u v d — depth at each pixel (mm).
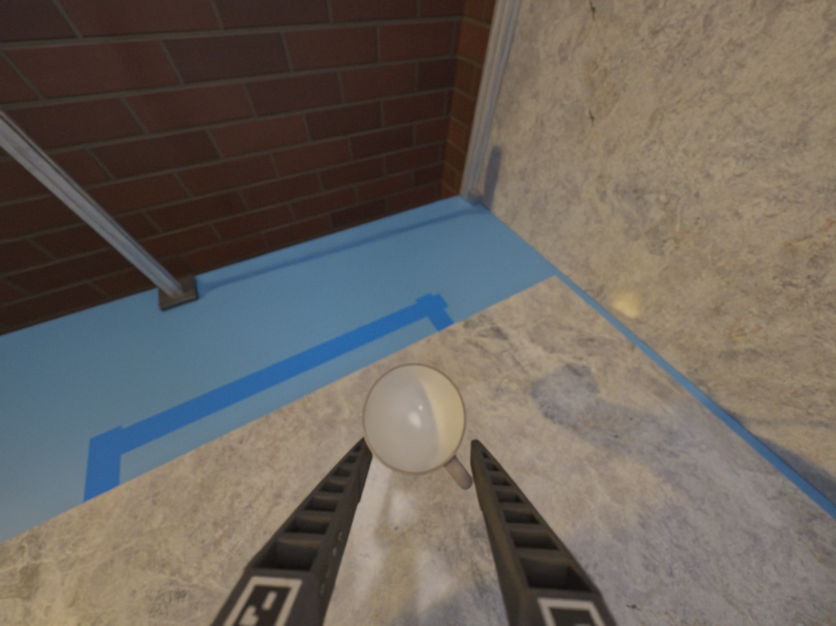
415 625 276
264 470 351
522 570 93
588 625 78
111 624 270
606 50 376
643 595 294
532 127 513
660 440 387
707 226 354
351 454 158
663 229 396
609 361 457
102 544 305
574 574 94
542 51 447
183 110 589
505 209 652
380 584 293
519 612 87
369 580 294
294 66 626
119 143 578
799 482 362
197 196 716
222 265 888
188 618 274
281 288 530
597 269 507
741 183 315
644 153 382
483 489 142
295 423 385
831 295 290
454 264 583
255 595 83
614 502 342
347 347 459
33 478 339
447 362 447
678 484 356
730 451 381
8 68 454
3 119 278
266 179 768
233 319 485
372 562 303
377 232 638
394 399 207
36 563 294
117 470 347
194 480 342
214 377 422
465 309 513
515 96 519
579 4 382
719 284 365
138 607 277
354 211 987
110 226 380
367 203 990
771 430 376
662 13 318
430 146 949
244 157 705
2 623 268
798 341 323
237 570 296
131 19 478
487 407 406
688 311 407
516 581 91
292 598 83
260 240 890
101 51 486
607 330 494
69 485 336
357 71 692
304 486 342
